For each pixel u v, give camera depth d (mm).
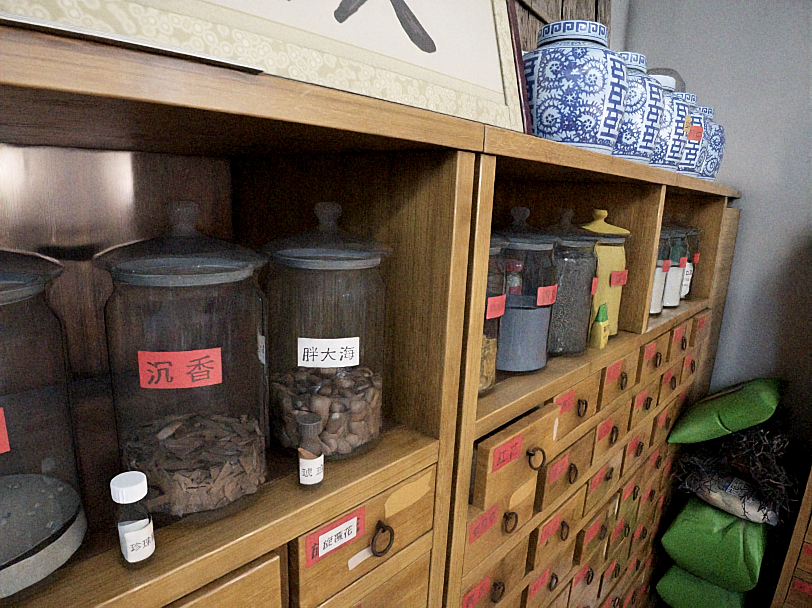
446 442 530
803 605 1227
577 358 812
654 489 1334
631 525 1219
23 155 539
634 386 1004
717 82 1552
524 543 739
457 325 506
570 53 695
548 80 709
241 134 403
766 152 1490
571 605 982
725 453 1318
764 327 1556
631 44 1713
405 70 546
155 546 342
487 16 675
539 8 1188
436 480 532
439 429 519
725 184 1580
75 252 597
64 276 592
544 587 842
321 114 335
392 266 535
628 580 1326
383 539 482
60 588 297
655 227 935
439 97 578
